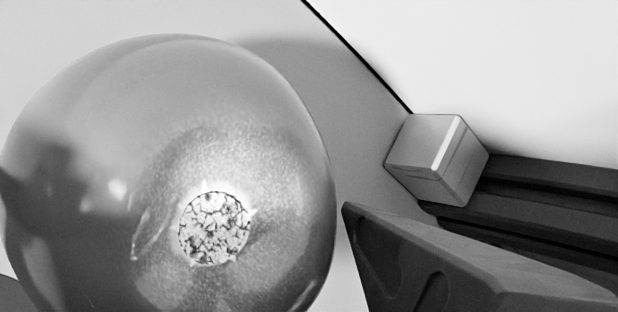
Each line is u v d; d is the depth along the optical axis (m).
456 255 0.077
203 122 0.087
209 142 0.090
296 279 0.107
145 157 0.083
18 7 0.119
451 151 0.183
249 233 0.103
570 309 0.068
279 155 0.099
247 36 0.156
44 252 0.088
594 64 0.117
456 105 0.179
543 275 0.074
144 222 0.088
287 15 0.161
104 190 0.082
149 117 0.083
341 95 0.182
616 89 0.121
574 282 0.073
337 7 0.157
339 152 0.189
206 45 0.094
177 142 0.086
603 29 0.103
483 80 0.155
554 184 0.173
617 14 0.096
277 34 0.161
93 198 0.082
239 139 0.093
